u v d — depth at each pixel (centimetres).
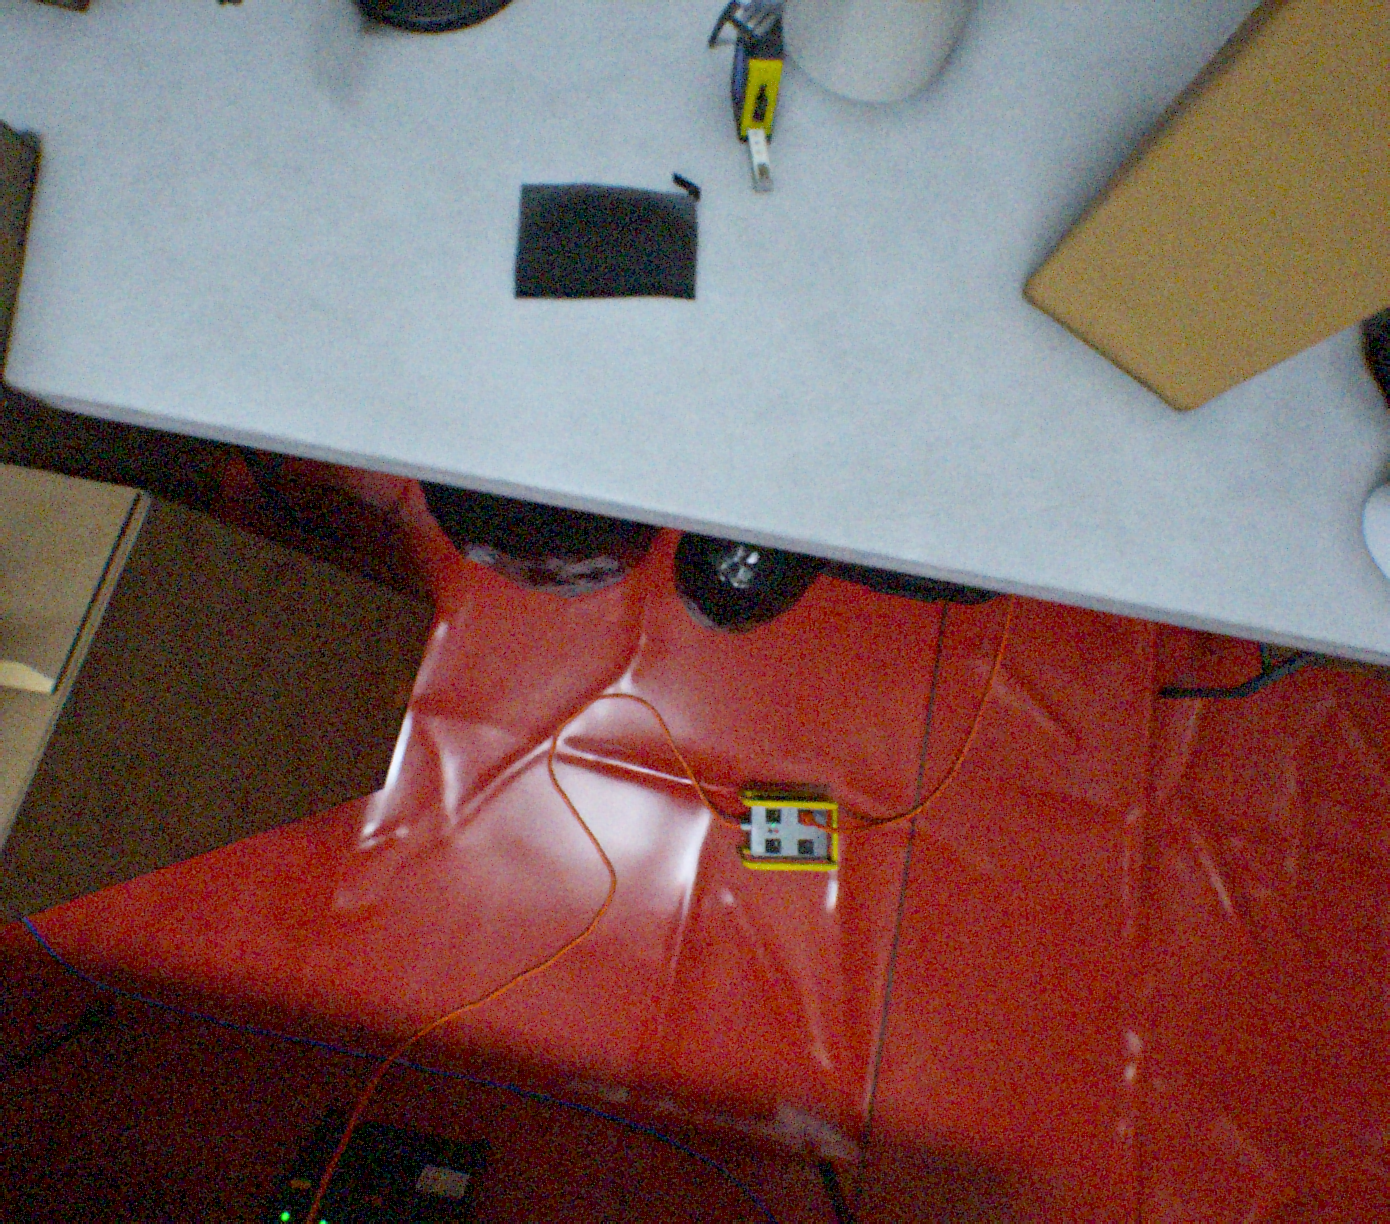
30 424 76.4
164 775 52.7
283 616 64.9
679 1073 94.4
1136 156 40.8
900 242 44.4
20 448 75.9
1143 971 104.3
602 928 98.1
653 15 47.2
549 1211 88.8
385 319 39.1
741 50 41.4
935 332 42.8
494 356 39.2
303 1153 80.6
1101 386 43.1
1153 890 107.6
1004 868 106.1
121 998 90.0
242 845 96.1
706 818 103.4
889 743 109.3
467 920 96.6
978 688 113.2
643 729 105.9
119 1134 86.3
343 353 38.3
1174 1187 97.1
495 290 40.4
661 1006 96.3
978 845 106.6
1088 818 109.5
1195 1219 96.3
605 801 102.6
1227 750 114.9
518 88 44.4
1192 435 42.8
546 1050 93.5
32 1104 86.2
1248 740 115.8
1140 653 117.8
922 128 47.1
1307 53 26.2
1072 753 112.0
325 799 81.3
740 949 99.2
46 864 43.4
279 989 92.1
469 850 98.9
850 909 102.2
